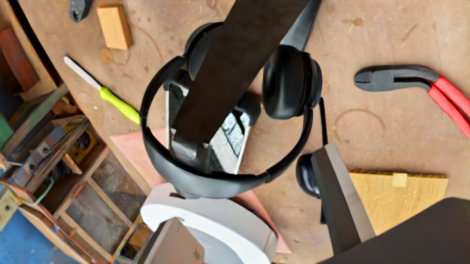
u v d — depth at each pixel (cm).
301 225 62.1
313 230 61.8
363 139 41.4
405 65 31.4
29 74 173.8
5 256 191.2
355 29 31.7
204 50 27.1
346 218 5.9
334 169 8.1
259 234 61.4
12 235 201.9
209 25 28.4
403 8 27.5
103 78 55.0
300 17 32.2
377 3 28.5
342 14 31.2
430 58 29.6
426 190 41.0
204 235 66.0
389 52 31.6
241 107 41.3
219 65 21.0
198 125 18.8
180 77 43.6
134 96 54.8
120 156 72.7
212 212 59.0
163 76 27.1
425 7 26.1
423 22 27.3
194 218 60.2
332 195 7.0
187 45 29.6
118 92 55.9
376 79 33.4
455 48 27.2
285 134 46.8
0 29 164.4
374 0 28.4
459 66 28.2
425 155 38.4
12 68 161.2
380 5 28.5
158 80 26.3
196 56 27.6
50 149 170.5
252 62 21.4
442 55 28.6
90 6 43.4
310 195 49.2
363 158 43.7
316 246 66.0
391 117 37.1
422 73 30.1
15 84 188.9
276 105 27.4
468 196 39.2
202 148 18.5
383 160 42.3
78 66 55.7
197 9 37.9
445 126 34.0
